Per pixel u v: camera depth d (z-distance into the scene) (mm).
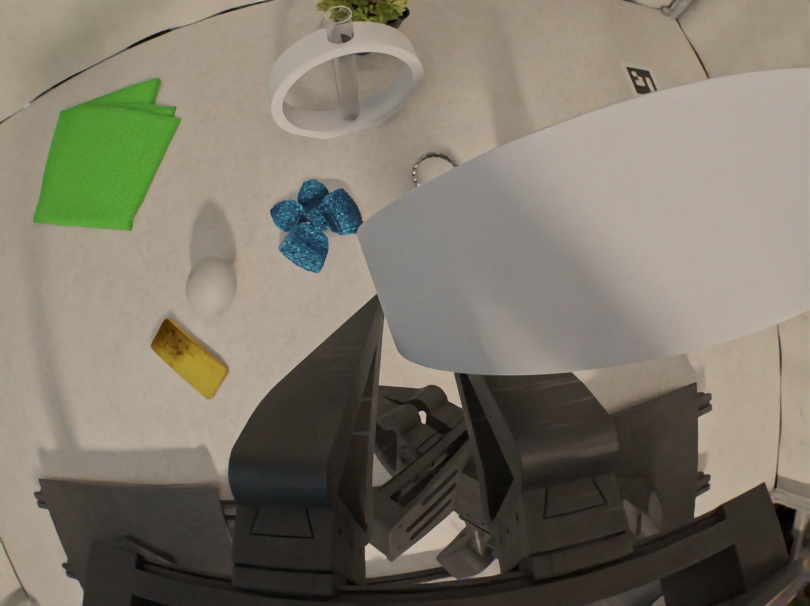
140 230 470
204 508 409
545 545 55
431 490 190
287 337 472
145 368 454
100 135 462
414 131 506
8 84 386
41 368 437
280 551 57
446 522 463
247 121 493
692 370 505
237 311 471
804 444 438
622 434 452
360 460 99
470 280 64
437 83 515
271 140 492
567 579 51
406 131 505
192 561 399
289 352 471
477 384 89
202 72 496
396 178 498
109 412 443
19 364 432
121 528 393
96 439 437
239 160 487
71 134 457
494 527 88
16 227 451
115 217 454
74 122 459
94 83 483
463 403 112
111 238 465
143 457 442
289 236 468
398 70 514
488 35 531
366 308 120
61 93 477
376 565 452
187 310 466
